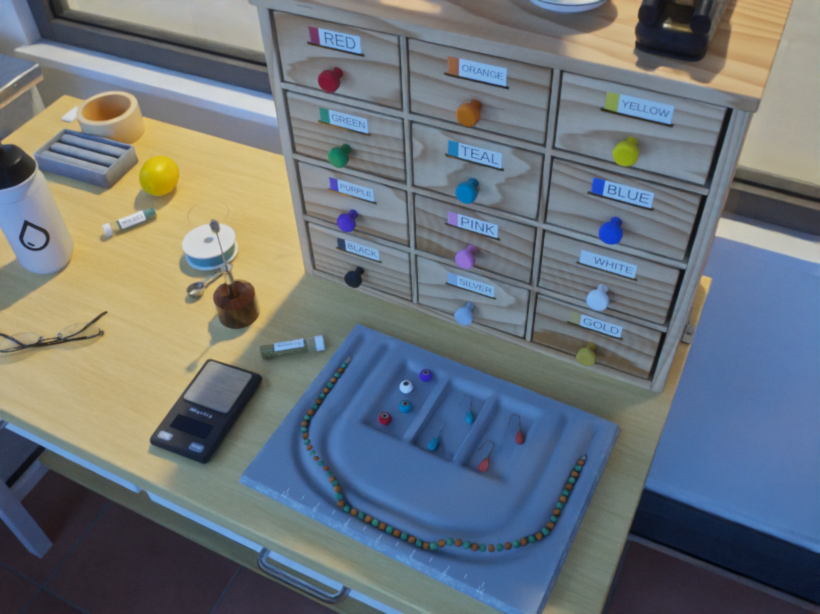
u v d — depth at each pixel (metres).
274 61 0.807
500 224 0.820
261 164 1.199
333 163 0.834
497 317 0.921
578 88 0.672
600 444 0.828
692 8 0.649
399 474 0.813
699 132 0.649
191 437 0.851
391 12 0.713
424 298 0.958
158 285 1.030
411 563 0.754
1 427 0.987
